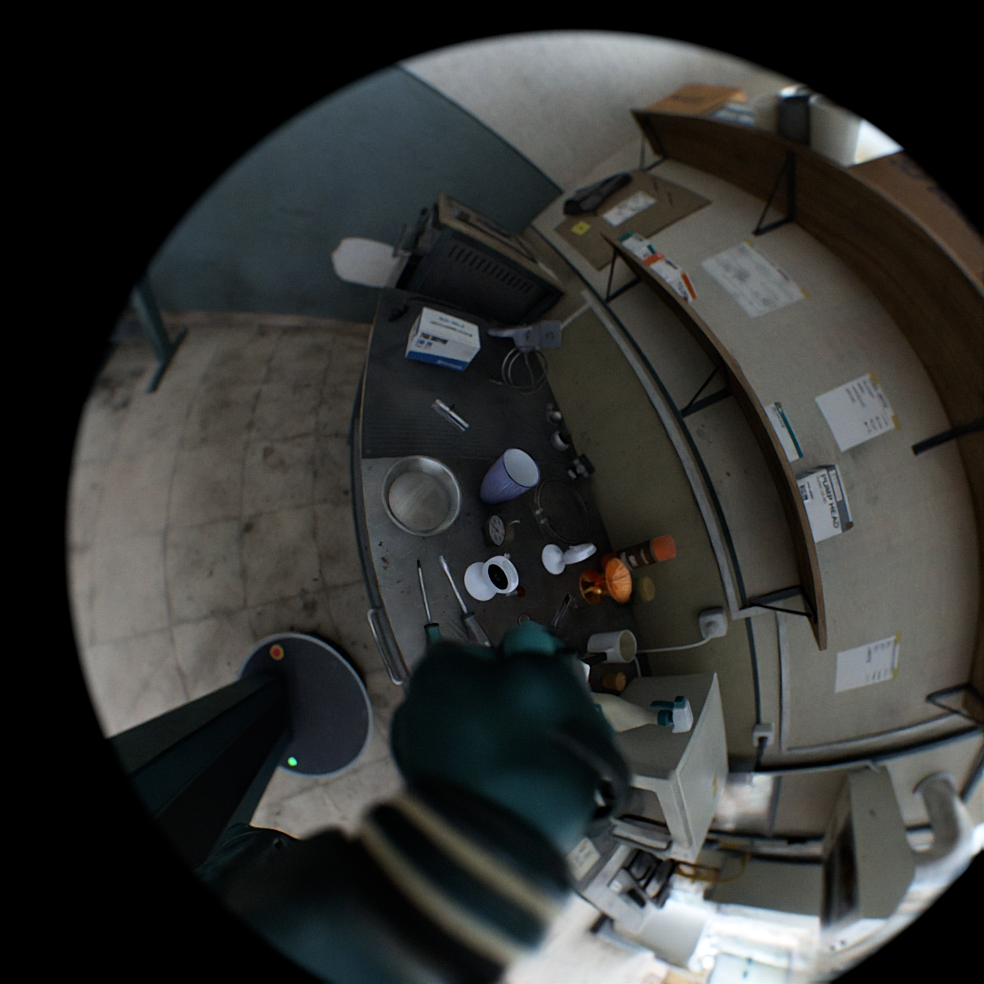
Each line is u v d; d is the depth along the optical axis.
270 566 0.554
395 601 0.325
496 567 0.377
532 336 0.617
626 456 0.747
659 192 0.339
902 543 0.276
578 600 0.631
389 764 0.649
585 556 0.527
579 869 0.291
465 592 0.424
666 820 0.279
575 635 0.587
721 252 0.365
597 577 0.660
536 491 0.627
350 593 0.836
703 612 0.660
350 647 0.760
